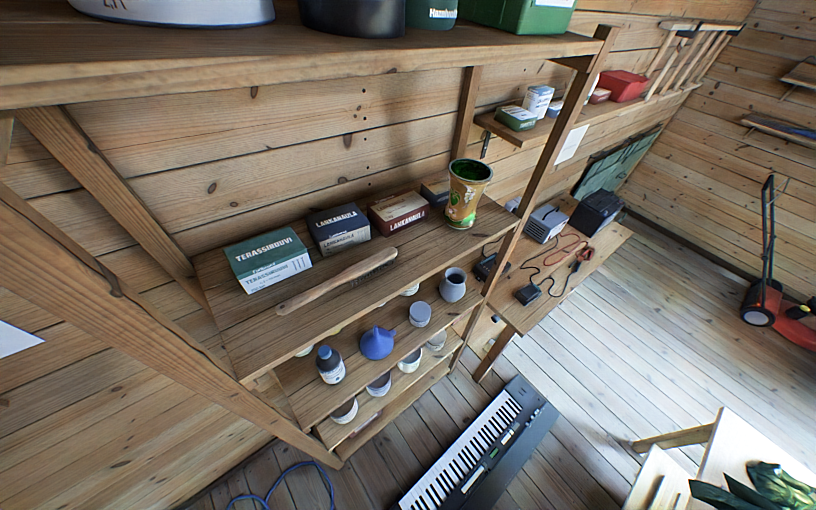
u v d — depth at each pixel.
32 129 0.338
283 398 1.248
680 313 2.449
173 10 0.218
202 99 0.441
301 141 0.582
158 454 0.929
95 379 0.621
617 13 1.039
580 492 1.504
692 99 2.601
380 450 1.526
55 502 0.772
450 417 1.688
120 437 0.776
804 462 1.737
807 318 2.292
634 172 3.203
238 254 0.529
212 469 1.238
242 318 0.506
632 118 1.953
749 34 2.209
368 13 0.269
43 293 0.210
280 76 0.221
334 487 1.401
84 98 0.166
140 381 0.701
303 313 0.526
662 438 1.499
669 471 1.448
